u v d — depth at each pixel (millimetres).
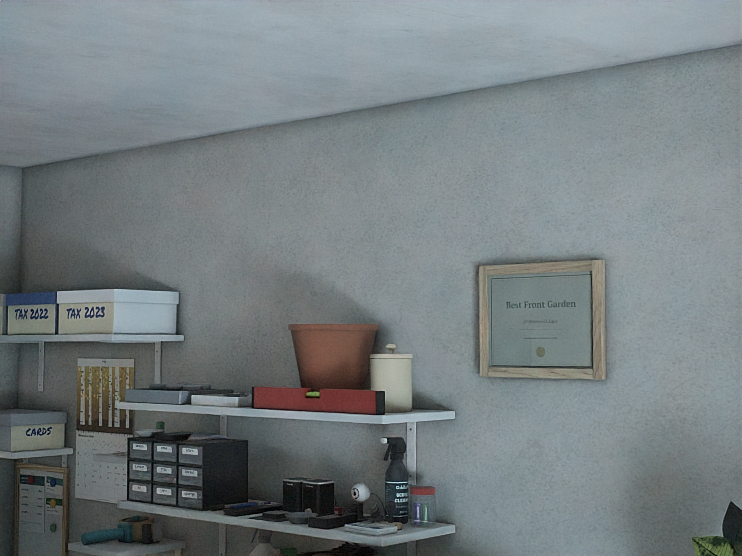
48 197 3860
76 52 2403
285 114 3044
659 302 2419
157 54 2419
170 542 3327
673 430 2387
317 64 2503
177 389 3089
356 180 2979
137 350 3524
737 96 2329
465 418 2726
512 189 2668
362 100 2870
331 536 2632
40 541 3793
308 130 3097
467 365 2729
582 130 2556
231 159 3288
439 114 2814
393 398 2658
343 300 2991
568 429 2547
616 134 2501
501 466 2656
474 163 2741
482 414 2696
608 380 2488
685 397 2373
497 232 2690
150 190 3516
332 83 2684
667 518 2387
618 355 2475
